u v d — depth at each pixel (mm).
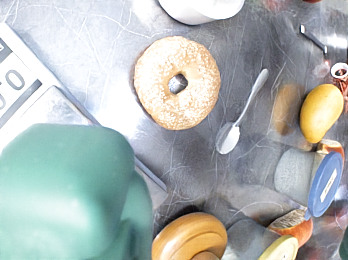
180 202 237
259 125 281
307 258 375
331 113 284
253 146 282
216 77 199
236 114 256
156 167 214
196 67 190
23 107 127
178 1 159
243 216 301
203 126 234
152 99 179
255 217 318
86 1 154
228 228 289
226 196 273
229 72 240
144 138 203
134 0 174
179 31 201
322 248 368
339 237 360
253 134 278
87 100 171
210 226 205
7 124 123
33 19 137
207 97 198
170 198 229
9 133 116
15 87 121
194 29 209
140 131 200
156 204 179
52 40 148
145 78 171
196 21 184
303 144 355
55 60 152
